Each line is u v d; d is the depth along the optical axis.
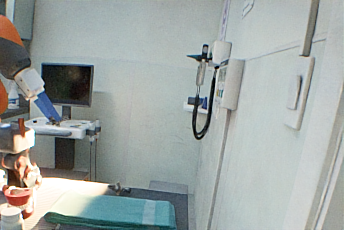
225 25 1.614
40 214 0.851
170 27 2.043
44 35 2.032
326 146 0.361
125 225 0.836
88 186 1.095
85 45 2.081
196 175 2.475
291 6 0.542
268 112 0.661
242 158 0.881
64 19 1.989
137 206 0.933
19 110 2.104
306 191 0.403
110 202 0.930
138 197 1.062
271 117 0.636
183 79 2.206
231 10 1.442
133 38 2.072
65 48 2.084
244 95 0.937
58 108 2.275
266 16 0.735
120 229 0.831
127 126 2.349
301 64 0.461
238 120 0.996
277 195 0.557
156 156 2.456
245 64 0.956
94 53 2.110
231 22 1.400
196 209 2.127
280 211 0.533
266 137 0.661
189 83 2.219
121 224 0.832
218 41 1.299
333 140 0.356
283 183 0.532
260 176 0.680
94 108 2.285
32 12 1.922
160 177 2.530
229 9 1.528
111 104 2.276
